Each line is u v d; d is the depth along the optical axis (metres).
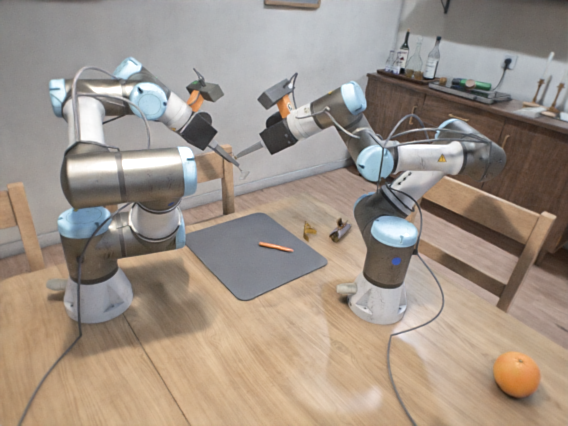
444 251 1.265
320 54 2.834
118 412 0.623
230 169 1.278
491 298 2.141
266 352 0.753
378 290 0.825
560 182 2.199
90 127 0.597
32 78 1.813
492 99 2.429
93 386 0.658
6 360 0.684
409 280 0.986
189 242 1.034
